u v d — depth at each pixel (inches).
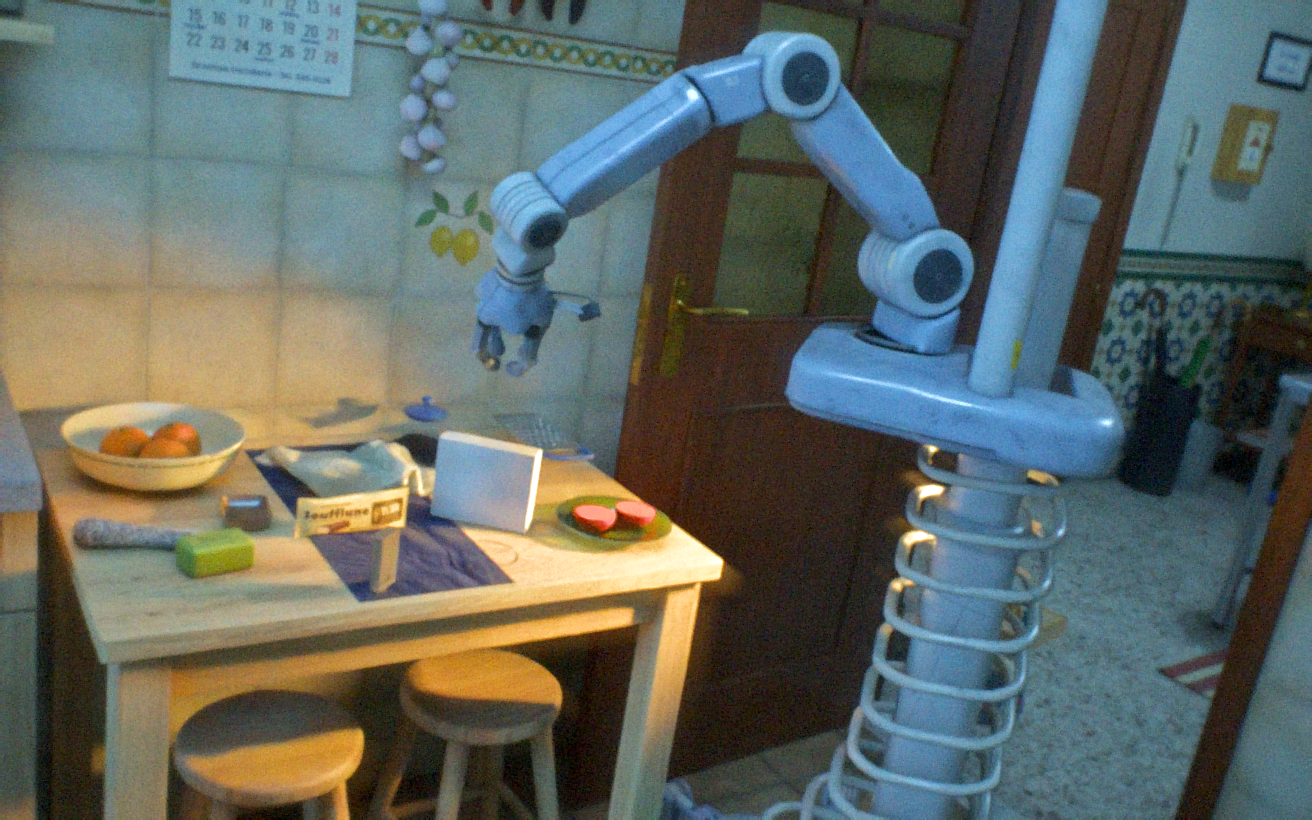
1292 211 206.57
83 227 69.03
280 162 73.79
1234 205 196.84
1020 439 54.27
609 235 88.16
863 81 87.47
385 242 79.08
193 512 66.15
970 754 110.84
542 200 52.84
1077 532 174.08
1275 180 200.83
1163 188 185.33
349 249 77.92
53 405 71.27
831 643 106.76
